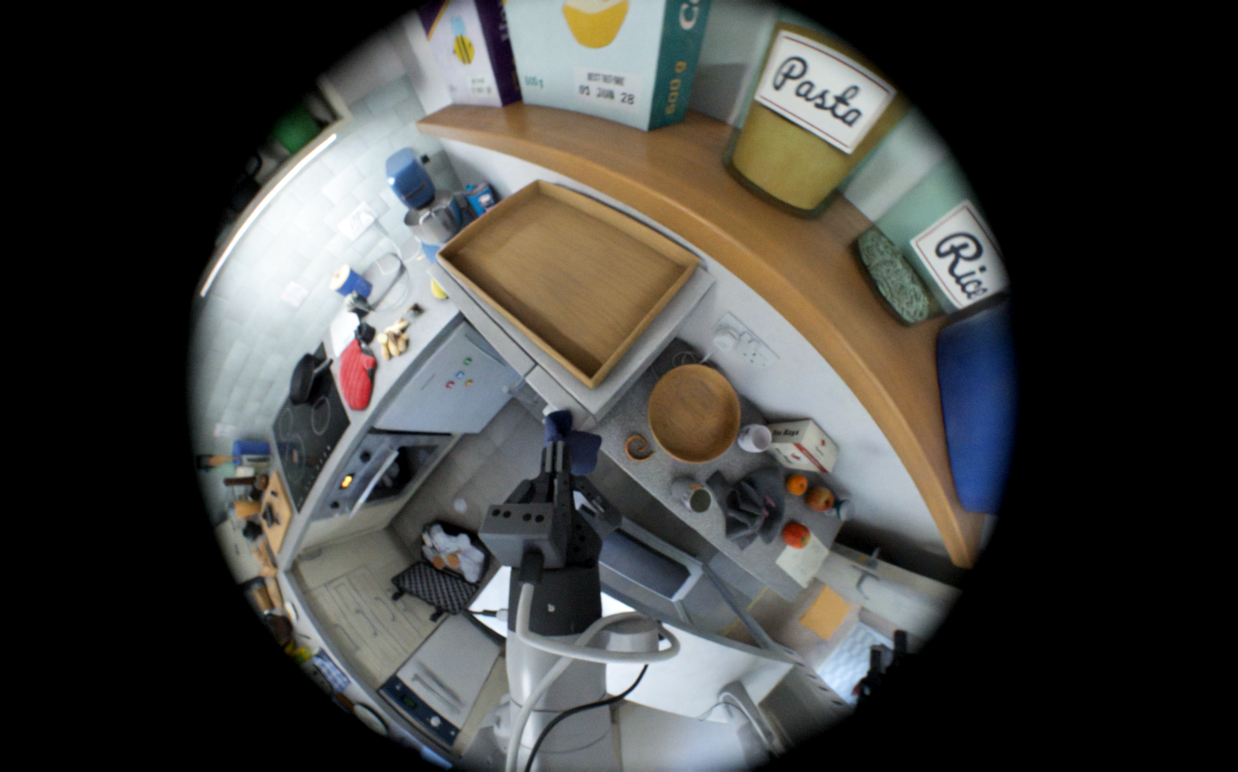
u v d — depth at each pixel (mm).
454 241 340
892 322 95
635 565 1021
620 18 59
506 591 439
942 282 53
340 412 548
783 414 493
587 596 122
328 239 461
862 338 91
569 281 342
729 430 503
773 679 329
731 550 477
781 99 56
